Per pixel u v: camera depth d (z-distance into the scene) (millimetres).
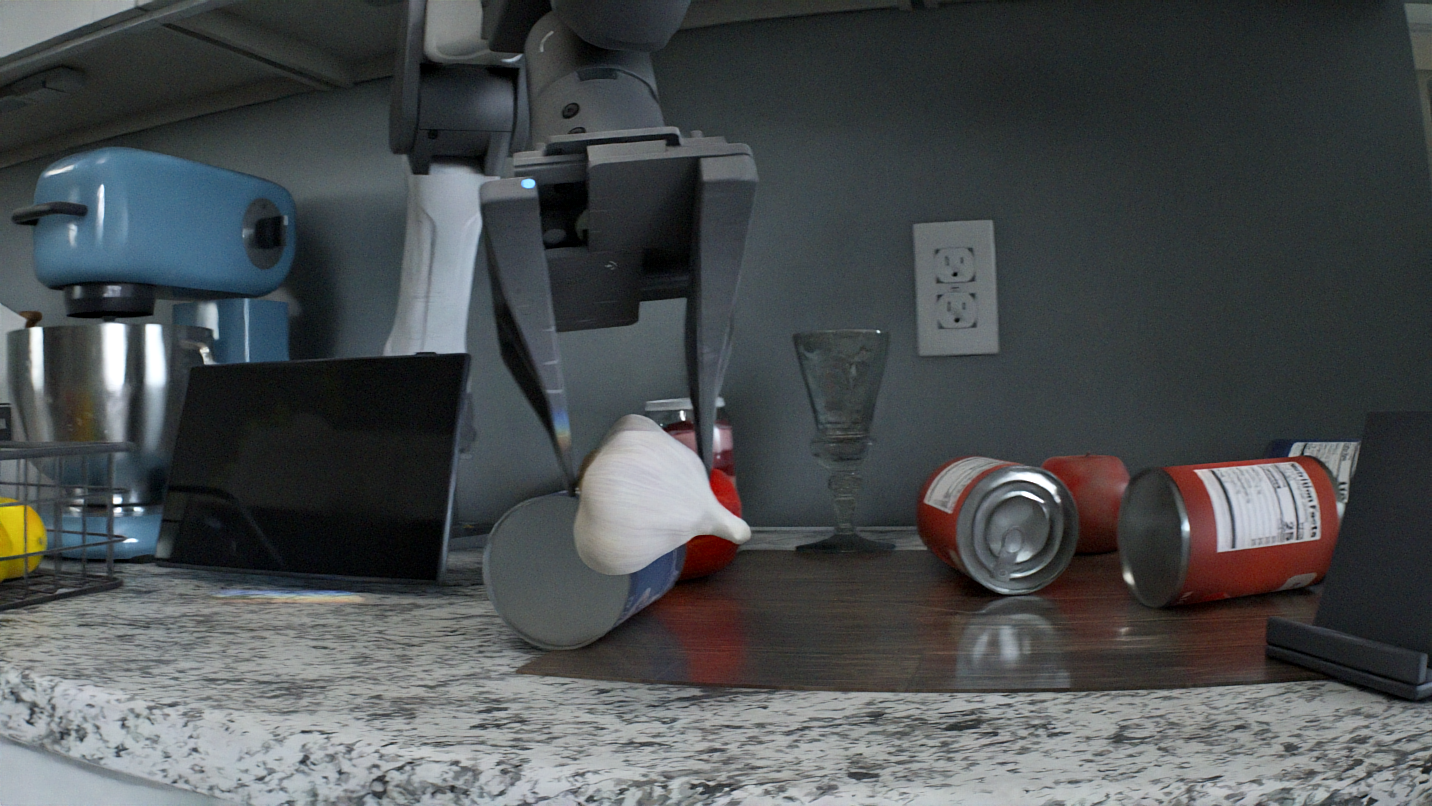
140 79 1098
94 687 434
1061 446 926
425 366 746
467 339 1092
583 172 412
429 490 711
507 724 414
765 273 1004
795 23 996
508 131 756
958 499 640
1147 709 387
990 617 571
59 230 831
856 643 530
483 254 1087
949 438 955
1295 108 861
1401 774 280
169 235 896
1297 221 862
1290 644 413
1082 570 692
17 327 994
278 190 1057
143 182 864
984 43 945
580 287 459
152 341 835
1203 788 301
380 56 1118
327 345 1143
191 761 410
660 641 551
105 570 763
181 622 587
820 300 989
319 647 541
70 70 1015
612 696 455
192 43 1005
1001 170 941
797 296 995
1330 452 705
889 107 971
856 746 376
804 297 993
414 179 758
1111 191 913
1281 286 867
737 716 421
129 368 819
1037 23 930
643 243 442
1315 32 853
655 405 806
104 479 836
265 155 1173
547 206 440
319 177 1149
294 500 732
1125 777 318
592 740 394
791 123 997
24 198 1309
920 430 962
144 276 874
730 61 1014
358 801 384
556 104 456
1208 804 297
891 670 474
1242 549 525
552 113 456
